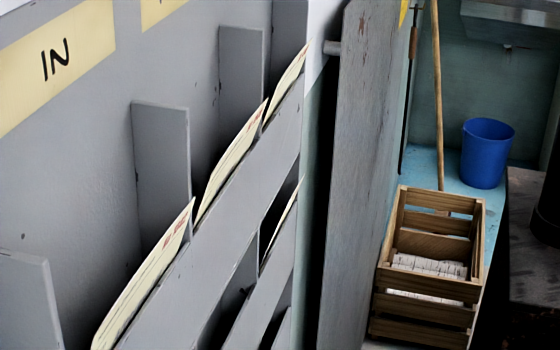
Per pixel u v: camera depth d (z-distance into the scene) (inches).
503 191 118.09
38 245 10.90
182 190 14.00
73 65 11.03
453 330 81.41
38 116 10.32
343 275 46.98
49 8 10.08
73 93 11.23
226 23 18.17
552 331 47.16
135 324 12.32
